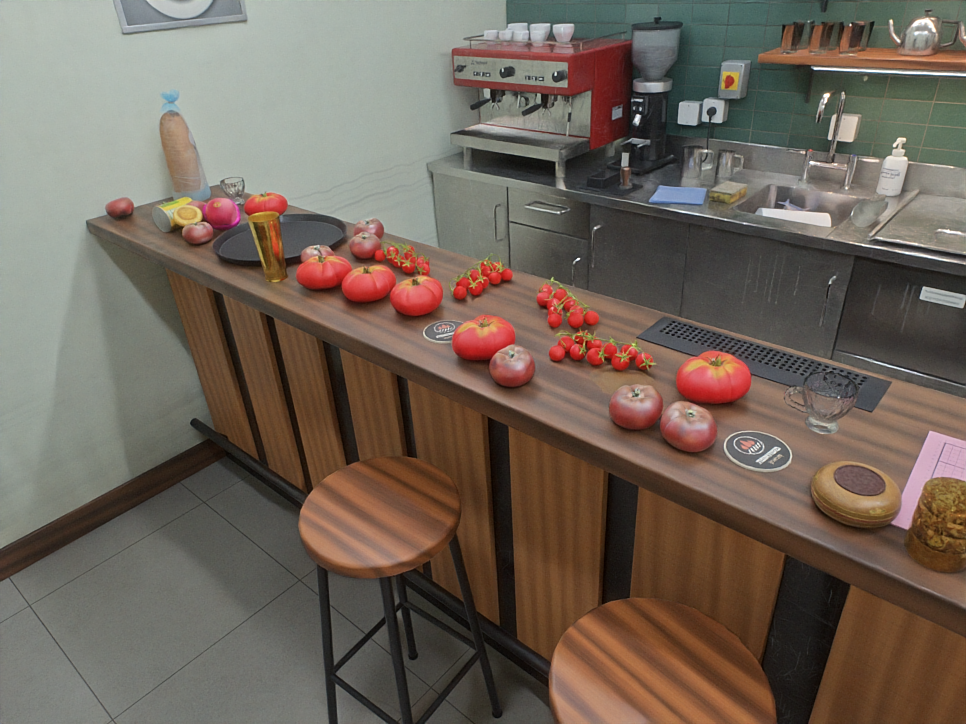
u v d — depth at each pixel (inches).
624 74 114.71
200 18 88.42
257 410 92.40
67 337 88.05
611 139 117.71
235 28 92.28
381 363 53.81
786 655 49.16
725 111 109.25
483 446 61.60
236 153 97.59
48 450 90.54
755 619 48.56
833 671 45.90
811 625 46.56
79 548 95.04
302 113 103.54
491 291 61.25
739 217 92.25
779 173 108.16
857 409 43.38
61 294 85.99
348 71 107.39
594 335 50.62
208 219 77.48
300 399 82.31
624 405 41.84
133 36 83.43
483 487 64.28
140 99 86.08
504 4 128.44
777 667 50.22
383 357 53.26
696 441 39.50
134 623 83.62
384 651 78.35
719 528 47.25
